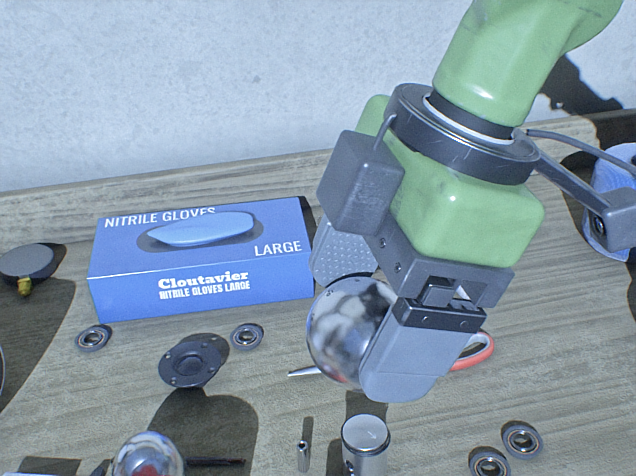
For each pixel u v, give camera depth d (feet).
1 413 2.182
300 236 2.565
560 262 2.750
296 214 2.688
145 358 2.367
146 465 1.748
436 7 2.852
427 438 2.064
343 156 0.975
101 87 2.718
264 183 2.986
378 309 1.098
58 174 2.882
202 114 2.880
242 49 2.763
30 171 2.846
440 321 0.971
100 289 2.425
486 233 0.915
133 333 2.471
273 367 2.317
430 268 0.926
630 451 2.008
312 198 3.087
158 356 2.373
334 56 2.870
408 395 1.069
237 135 2.971
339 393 2.217
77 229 2.902
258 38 2.753
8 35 2.531
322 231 1.216
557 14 0.852
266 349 2.388
